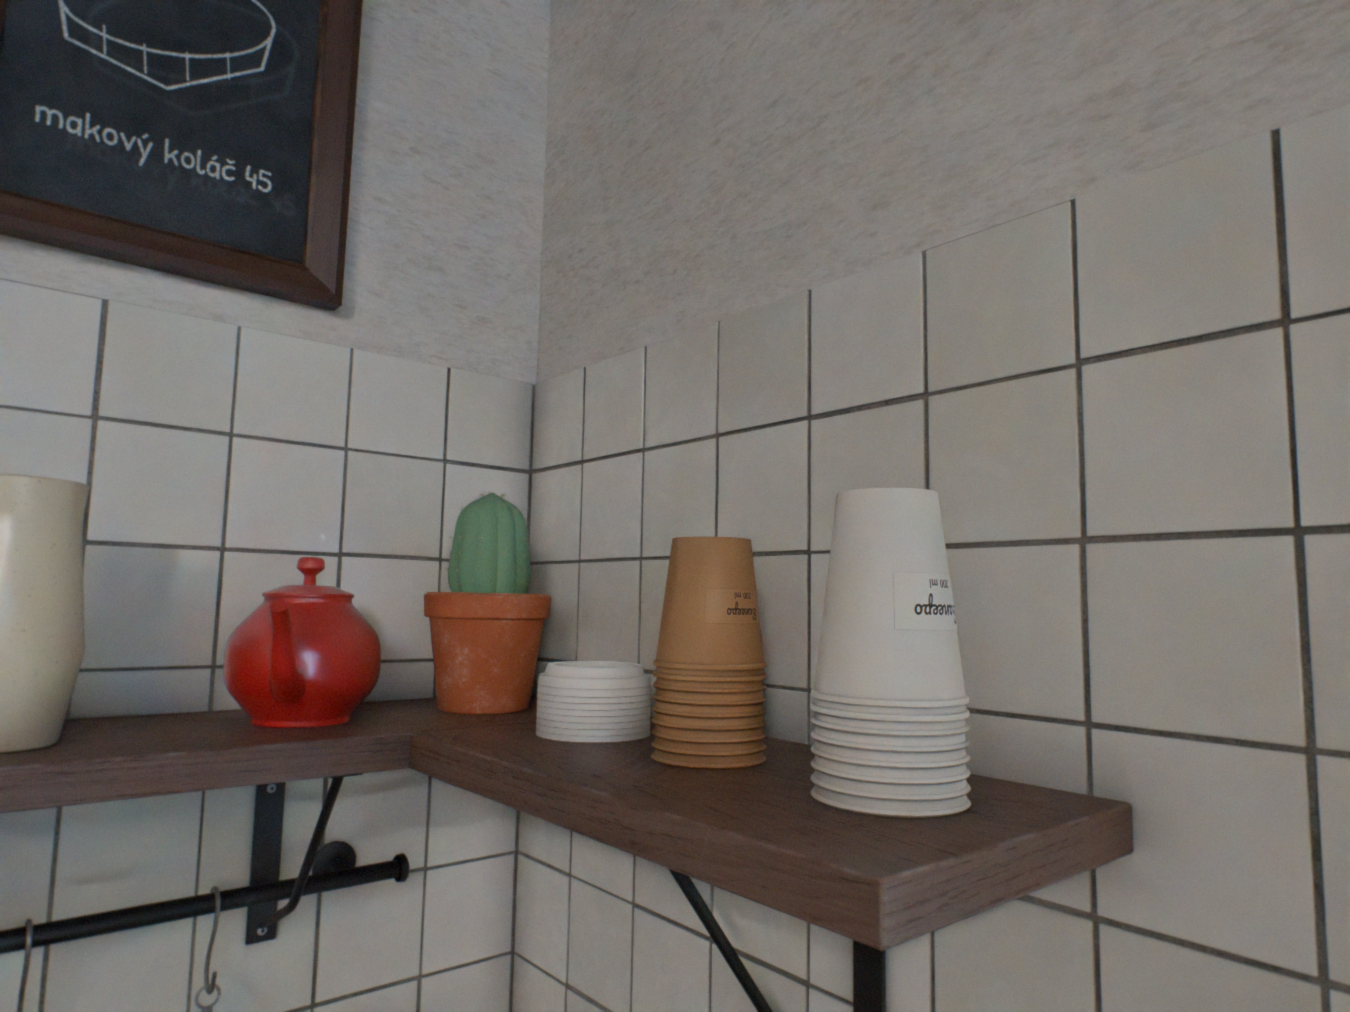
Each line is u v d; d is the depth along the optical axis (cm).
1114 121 50.2
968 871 35.5
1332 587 40.0
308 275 81.3
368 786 82.7
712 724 52.8
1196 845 43.3
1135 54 49.6
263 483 78.6
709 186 77.9
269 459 79.0
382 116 89.1
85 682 69.0
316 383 82.3
